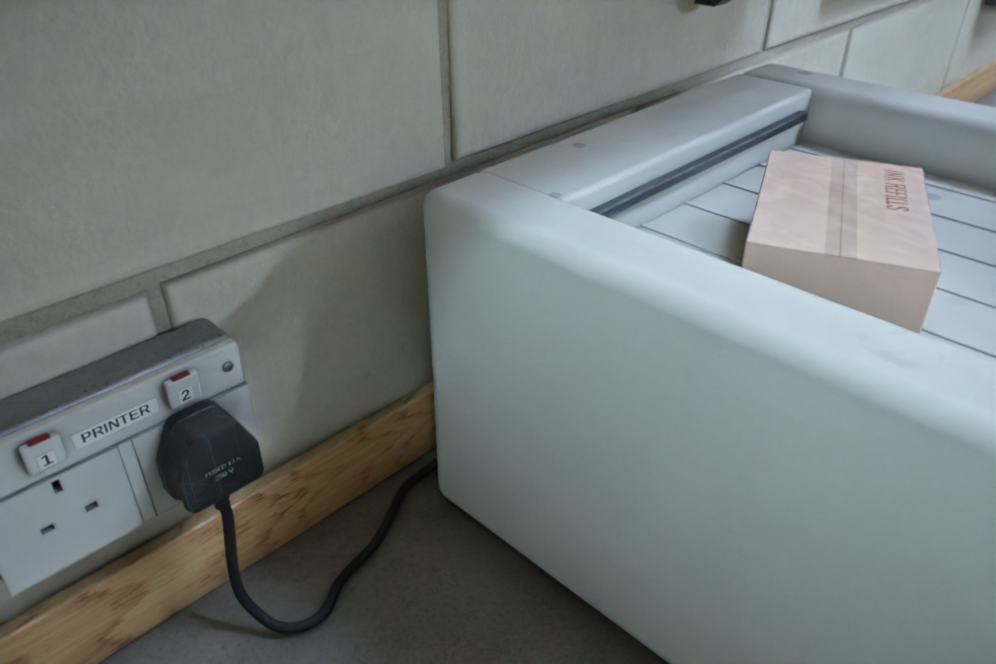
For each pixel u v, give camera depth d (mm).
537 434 476
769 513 371
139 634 502
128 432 413
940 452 298
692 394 375
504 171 493
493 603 526
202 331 447
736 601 411
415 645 499
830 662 381
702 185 571
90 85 372
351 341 561
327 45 455
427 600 528
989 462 286
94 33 365
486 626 511
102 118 382
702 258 392
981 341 411
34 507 390
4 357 391
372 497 608
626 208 494
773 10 814
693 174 539
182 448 416
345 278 534
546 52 589
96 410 395
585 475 459
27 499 386
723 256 489
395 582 540
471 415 520
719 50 768
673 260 390
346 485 591
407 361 614
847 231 406
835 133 643
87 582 466
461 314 482
